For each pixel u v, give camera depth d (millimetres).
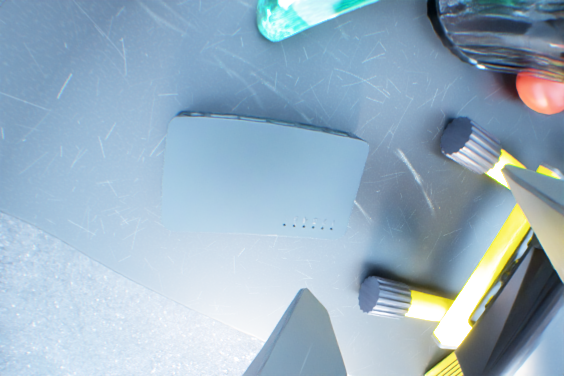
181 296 187
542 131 213
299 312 100
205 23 102
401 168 194
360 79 151
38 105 94
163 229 159
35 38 85
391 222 216
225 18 104
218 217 146
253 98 138
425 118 179
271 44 123
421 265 250
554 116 207
